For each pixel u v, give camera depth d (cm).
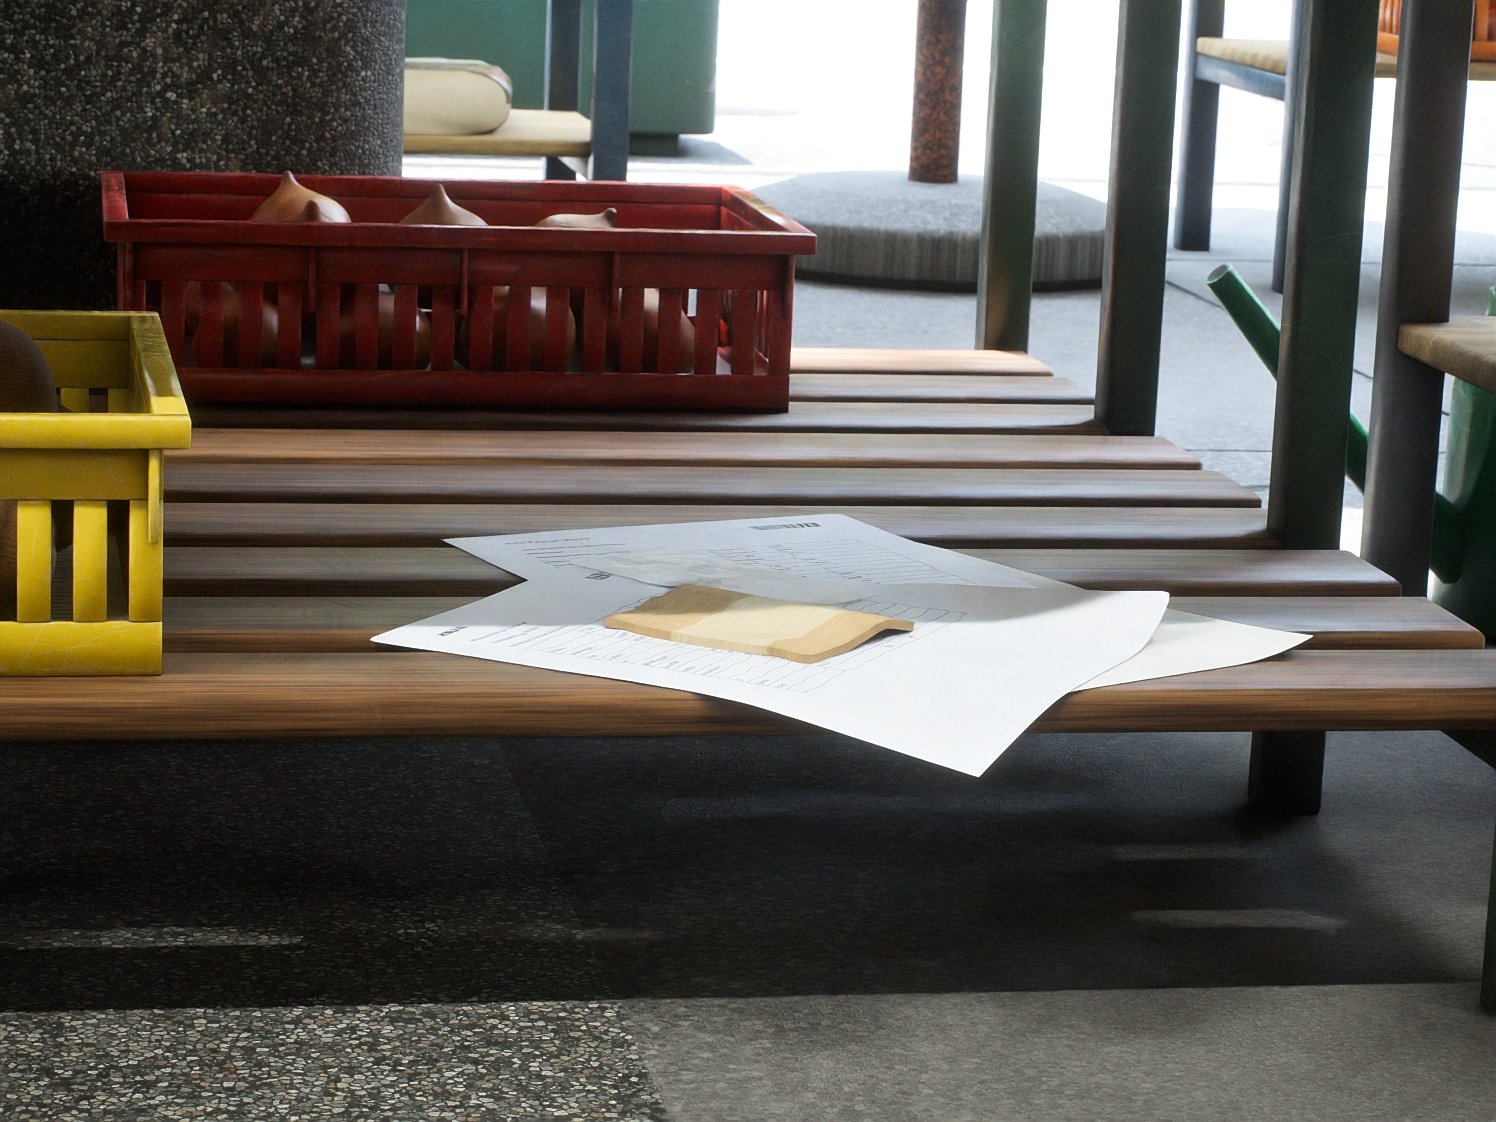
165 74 235.8
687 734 148.8
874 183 393.8
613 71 369.2
